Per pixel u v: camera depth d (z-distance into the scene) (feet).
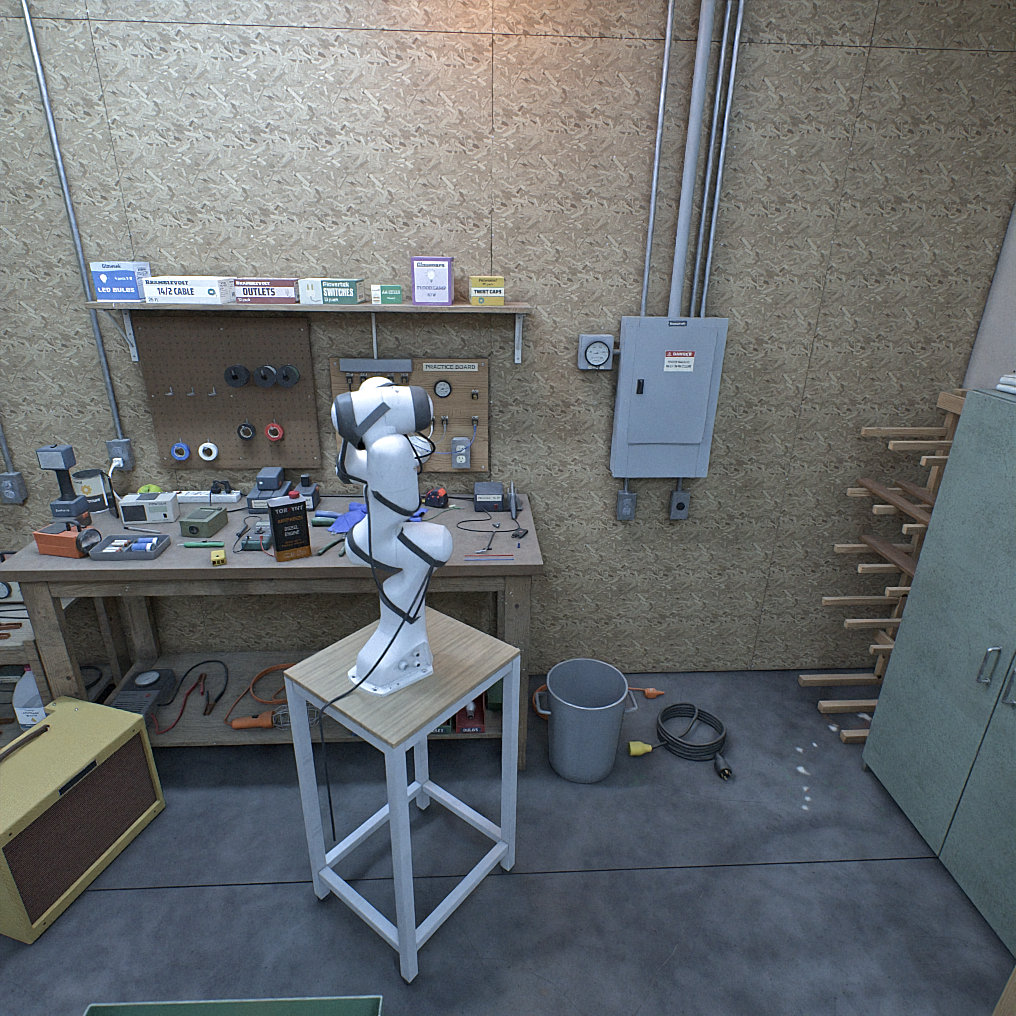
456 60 6.717
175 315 7.520
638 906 6.400
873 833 7.239
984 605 6.092
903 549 8.842
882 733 7.619
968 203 7.528
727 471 8.654
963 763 6.367
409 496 4.697
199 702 8.210
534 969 5.831
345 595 9.055
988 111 7.172
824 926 6.241
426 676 5.342
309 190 7.102
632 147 7.115
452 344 7.820
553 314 7.750
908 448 7.634
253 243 7.274
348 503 8.192
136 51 6.539
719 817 7.409
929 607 6.823
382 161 7.034
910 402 8.423
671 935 6.137
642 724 8.820
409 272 7.481
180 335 7.530
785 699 9.352
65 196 6.931
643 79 6.874
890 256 7.708
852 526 9.078
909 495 8.531
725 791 7.762
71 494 7.227
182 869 6.698
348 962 5.863
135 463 8.167
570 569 9.093
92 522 7.533
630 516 8.634
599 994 5.646
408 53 6.671
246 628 9.170
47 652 7.001
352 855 6.880
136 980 5.694
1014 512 5.749
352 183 7.099
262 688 8.483
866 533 9.133
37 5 6.354
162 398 7.795
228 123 6.820
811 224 7.522
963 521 6.344
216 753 8.207
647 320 7.526
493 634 9.436
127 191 7.010
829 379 8.245
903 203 7.489
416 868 6.749
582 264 7.551
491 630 9.408
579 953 5.969
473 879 6.155
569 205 7.303
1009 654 5.813
